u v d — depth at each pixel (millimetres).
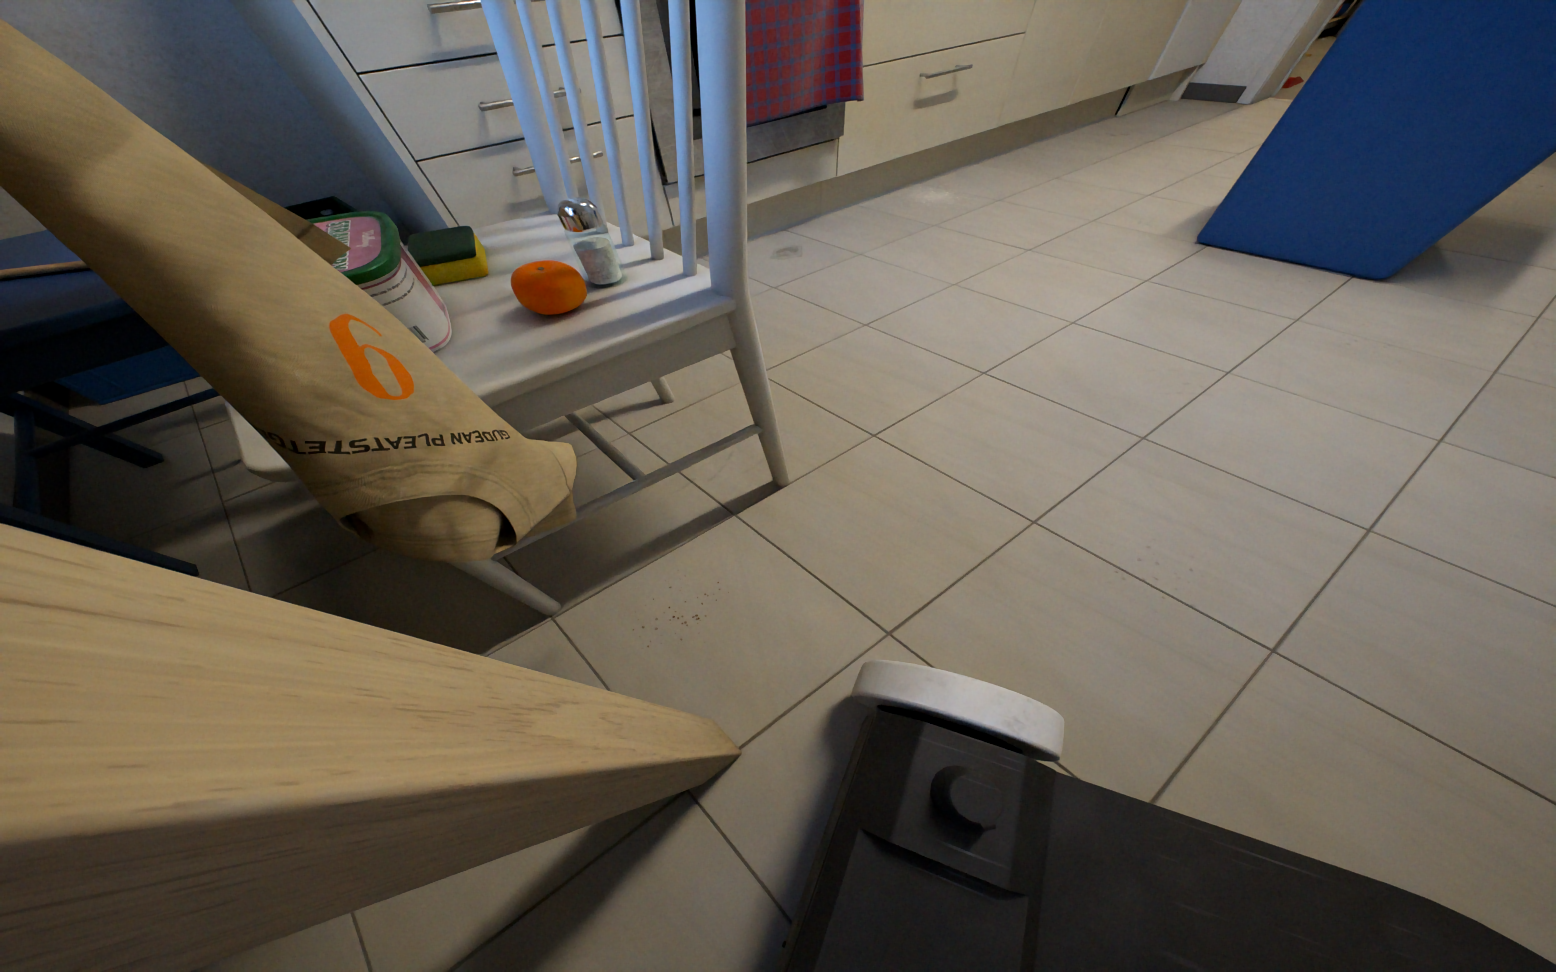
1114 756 553
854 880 358
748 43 1017
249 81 1056
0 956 58
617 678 644
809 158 1402
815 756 570
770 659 650
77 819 52
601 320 446
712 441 941
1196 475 818
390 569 782
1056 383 1000
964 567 726
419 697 121
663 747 283
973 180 1811
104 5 900
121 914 67
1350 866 480
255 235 177
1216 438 872
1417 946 334
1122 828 386
